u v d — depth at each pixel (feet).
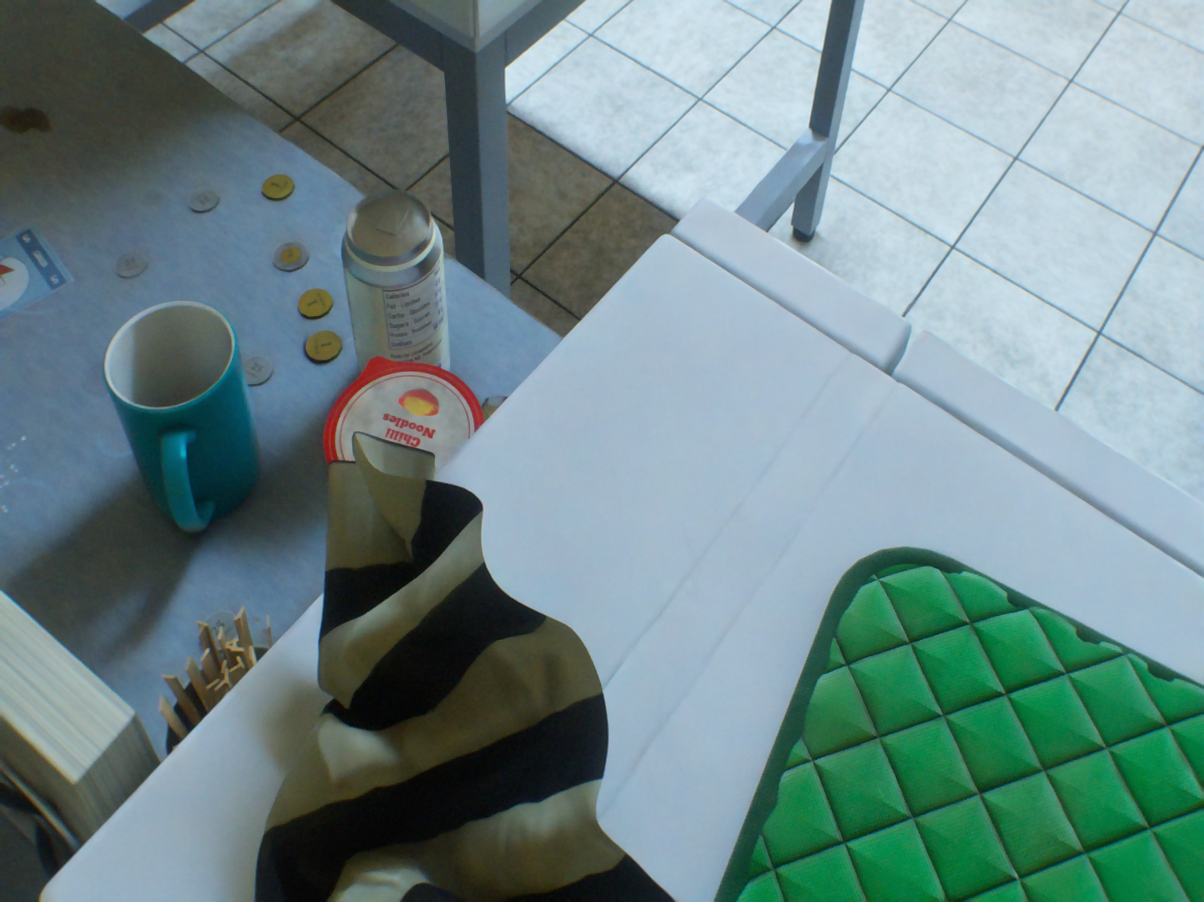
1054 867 1.096
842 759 1.148
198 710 1.873
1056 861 1.099
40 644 1.750
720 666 1.245
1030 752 1.162
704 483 1.384
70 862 1.095
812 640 1.268
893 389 1.488
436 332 2.475
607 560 1.315
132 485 2.451
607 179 7.860
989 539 1.358
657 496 1.370
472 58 3.671
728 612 1.283
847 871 1.084
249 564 2.354
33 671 1.724
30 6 3.412
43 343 2.665
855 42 6.710
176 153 3.068
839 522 1.361
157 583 2.318
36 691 1.706
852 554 1.336
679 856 1.124
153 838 1.109
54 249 2.841
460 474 1.374
